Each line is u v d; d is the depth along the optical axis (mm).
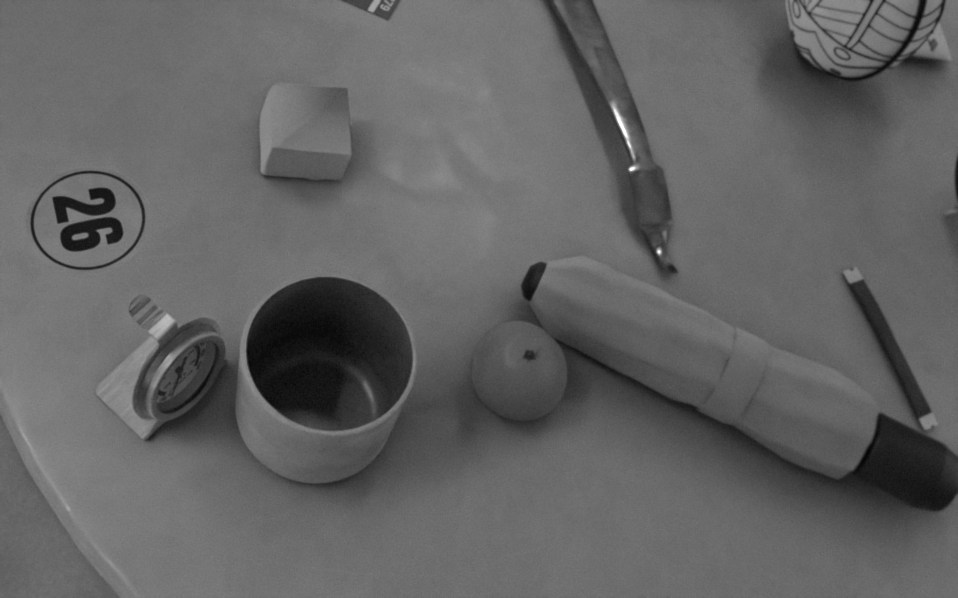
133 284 585
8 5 670
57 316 574
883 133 667
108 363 563
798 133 660
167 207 608
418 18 681
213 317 578
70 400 553
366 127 639
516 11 690
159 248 596
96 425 548
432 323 583
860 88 684
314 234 604
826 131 663
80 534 523
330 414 556
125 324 574
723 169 642
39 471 536
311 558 523
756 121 662
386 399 554
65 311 576
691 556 530
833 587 524
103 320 574
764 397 524
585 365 577
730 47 690
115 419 550
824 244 622
